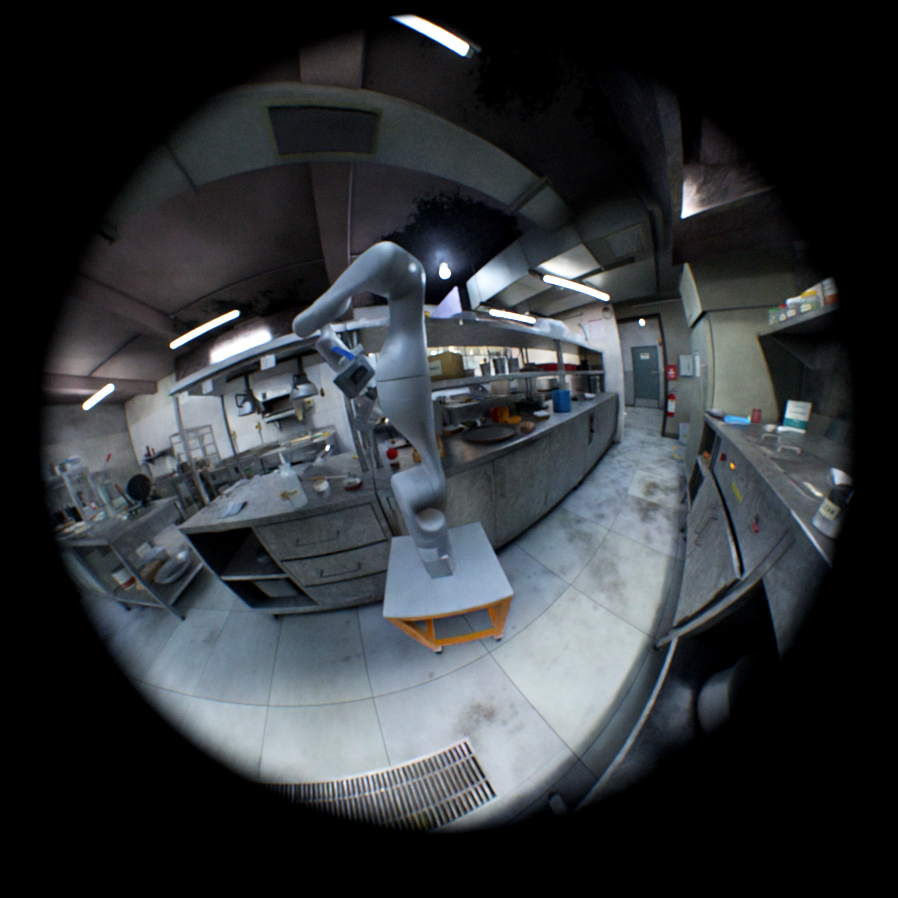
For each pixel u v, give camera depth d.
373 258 0.166
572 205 0.442
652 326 2.424
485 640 0.417
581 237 0.577
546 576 0.710
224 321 0.864
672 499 0.666
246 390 0.532
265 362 0.468
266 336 1.201
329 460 0.988
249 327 1.044
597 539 0.805
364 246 1.071
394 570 0.387
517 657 0.290
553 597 0.555
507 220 0.905
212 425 1.288
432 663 0.313
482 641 0.414
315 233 0.657
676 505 0.590
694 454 0.553
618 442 2.052
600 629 0.256
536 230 0.826
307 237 0.654
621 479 1.281
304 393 0.671
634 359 3.402
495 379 1.003
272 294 1.084
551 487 1.106
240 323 1.118
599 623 0.287
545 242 0.838
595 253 0.654
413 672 0.261
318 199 0.313
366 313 2.424
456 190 0.578
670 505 0.636
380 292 0.215
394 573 0.376
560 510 1.247
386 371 0.237
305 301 1.578
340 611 0.551
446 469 0.689
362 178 0.331
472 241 1.266
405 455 0.918
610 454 1.830
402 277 0.202
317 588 0.463
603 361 2.031
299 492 0.467
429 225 0.978
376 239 1.025
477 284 1.763
